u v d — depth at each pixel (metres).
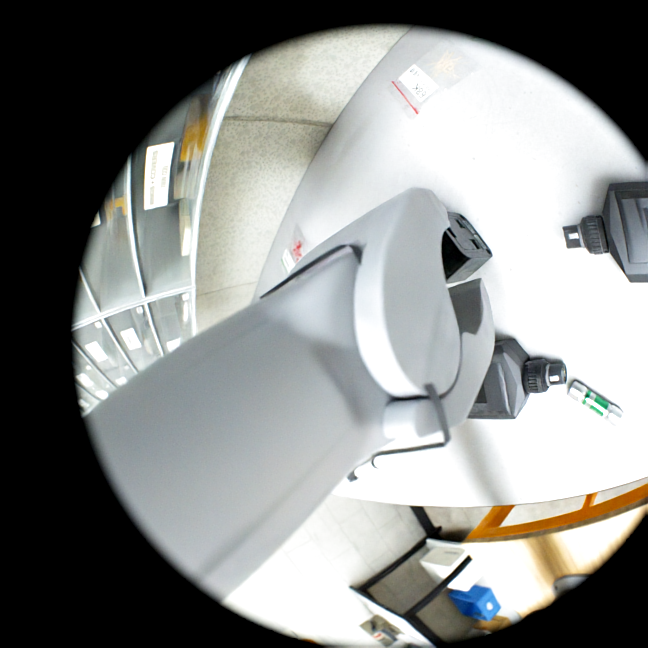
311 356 0.069
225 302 0.599
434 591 1.020
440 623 1.370
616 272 0.142
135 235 0.153
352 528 1.539
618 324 0.149
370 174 0.279
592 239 0.130
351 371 0.078
